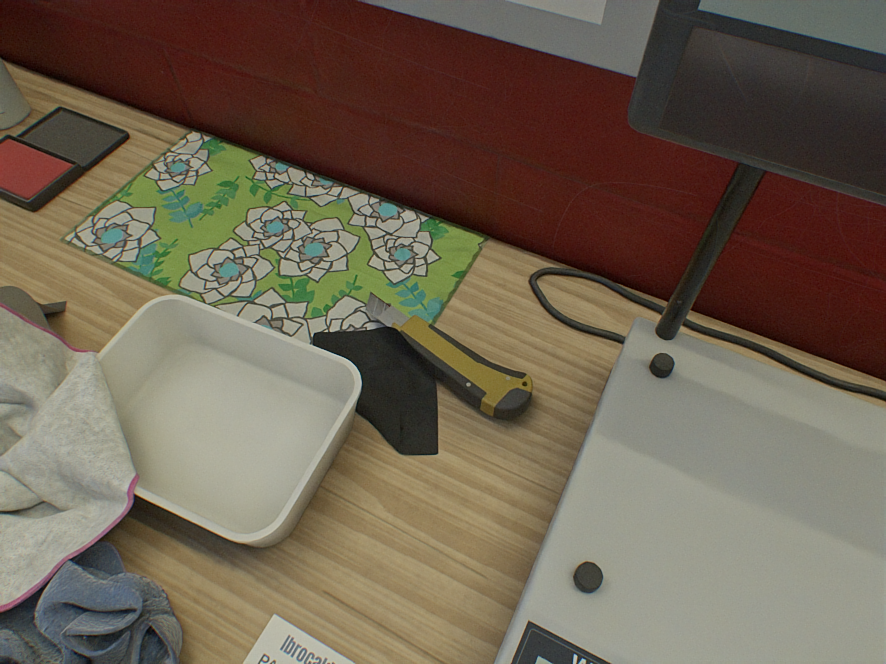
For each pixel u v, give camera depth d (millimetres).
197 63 659
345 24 534
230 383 533
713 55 225
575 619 353
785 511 391
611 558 373
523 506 478
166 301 516
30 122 743
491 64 499
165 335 534
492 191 602
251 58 617
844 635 350
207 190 677
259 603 435
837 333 541
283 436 505
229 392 528
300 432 507
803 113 226
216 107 700
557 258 631
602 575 357
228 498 474
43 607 381
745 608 358
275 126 678
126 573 412
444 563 452
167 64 683
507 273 615
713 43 222
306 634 423
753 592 363
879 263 474
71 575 392
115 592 393
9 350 462
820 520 388
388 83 561
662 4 223
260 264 616
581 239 596
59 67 784
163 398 524
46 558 416
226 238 636
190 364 544
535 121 520
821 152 233
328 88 600
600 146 509
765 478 404
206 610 431
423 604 436
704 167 481
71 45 737
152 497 416
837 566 372
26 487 452
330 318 579
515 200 597
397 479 489
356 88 583
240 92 662
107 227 643
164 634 386
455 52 506
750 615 356
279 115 661
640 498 395
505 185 589
